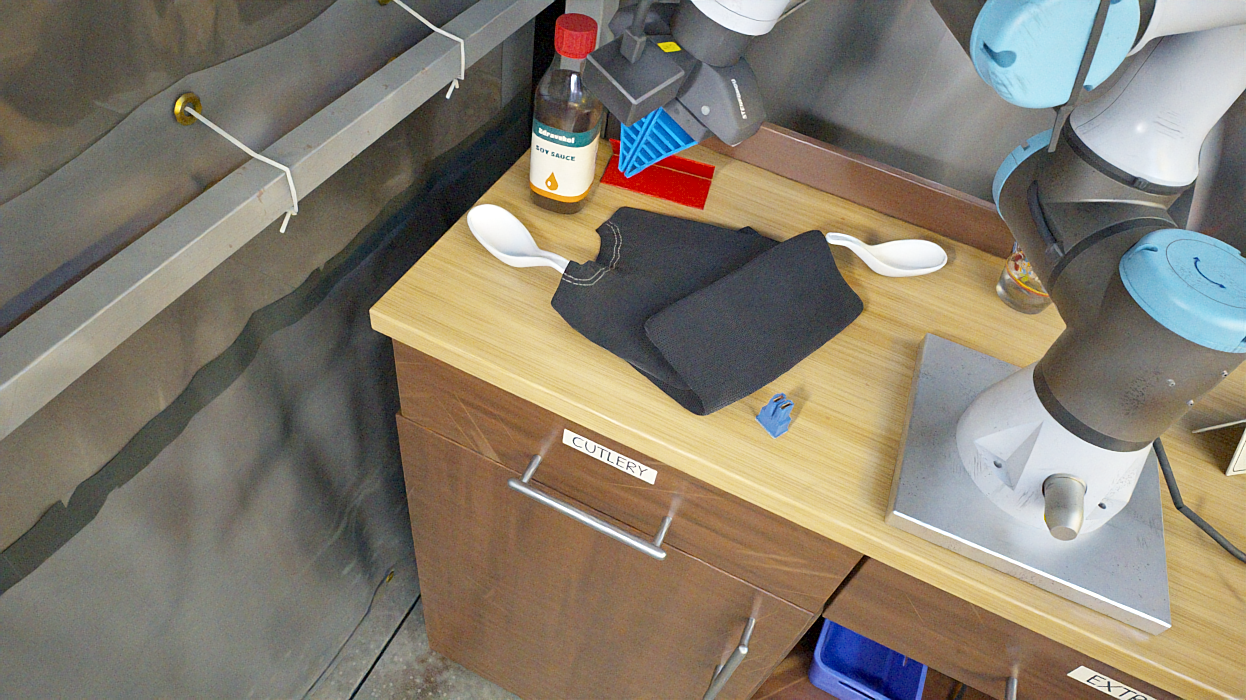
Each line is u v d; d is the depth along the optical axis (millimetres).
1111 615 539
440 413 723
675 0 2382
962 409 631
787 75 2388
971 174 1199
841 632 991
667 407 618
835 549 600
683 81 481
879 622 641
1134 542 565
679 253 733
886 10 2142
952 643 616
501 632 1044
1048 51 319
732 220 787
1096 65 324
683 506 651
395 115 605
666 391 626
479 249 713
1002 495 565
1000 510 570
